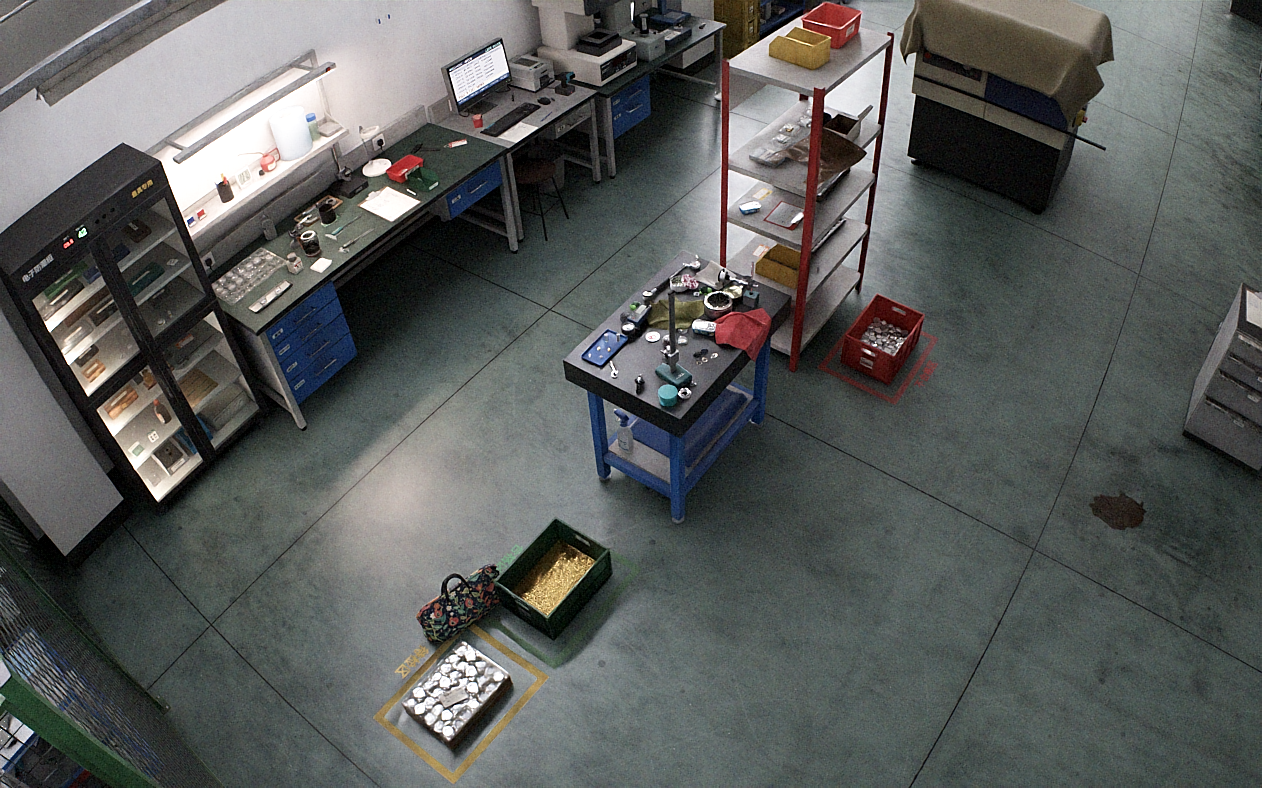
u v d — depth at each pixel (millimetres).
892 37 3886
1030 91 5038
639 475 4117
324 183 4830
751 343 3744
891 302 4824
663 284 3978
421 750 3465
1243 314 3729
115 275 3443
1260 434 3854
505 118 5309
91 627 3641
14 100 2222
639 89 5852
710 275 4023
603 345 3762
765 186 4494
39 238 3097
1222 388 3920
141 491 4083
